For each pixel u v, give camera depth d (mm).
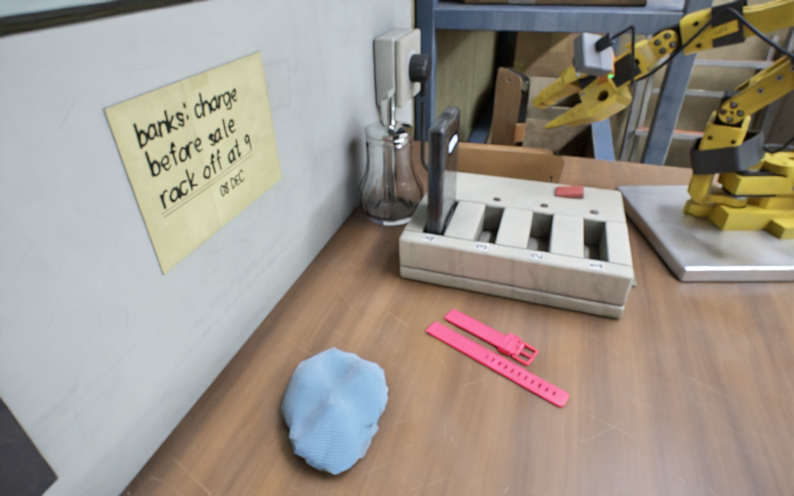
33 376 233
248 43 351
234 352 396
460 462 311
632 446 318
